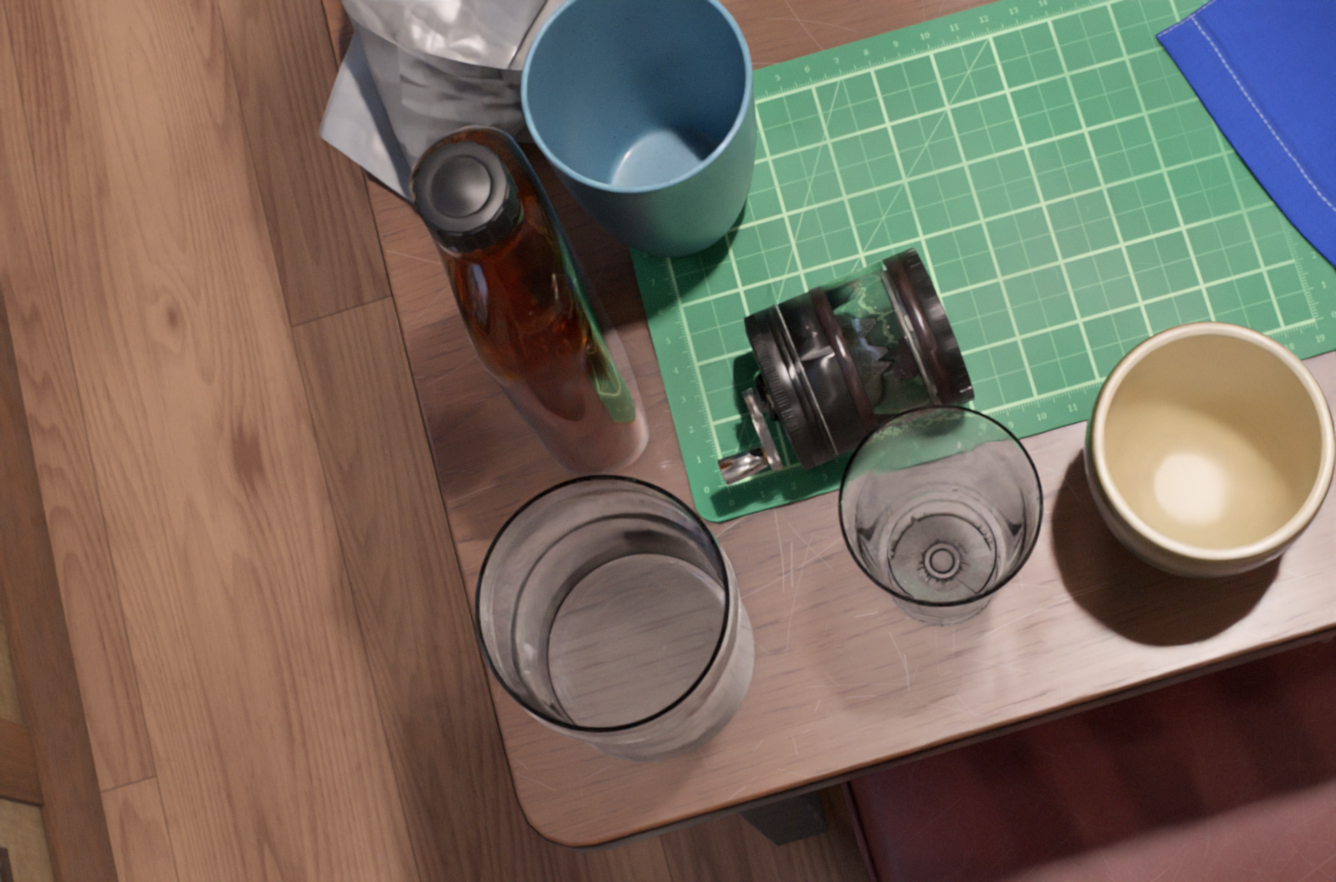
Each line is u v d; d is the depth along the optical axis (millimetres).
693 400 886
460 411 900
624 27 841
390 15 920
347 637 1659
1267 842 1097
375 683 1648
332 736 1643
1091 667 844
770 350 822
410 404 1696
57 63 1805
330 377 1710
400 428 1693
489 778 1621
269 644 1665
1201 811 1104
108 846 1638
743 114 789
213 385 1720
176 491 1704
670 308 896
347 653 1656
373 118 918
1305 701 1113
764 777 850
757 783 850
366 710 1644
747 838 1587
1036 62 902
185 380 1724
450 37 927
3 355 1721
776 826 1417
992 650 850
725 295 895
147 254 1754
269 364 1718
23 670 1582
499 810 1614
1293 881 1093
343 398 1704
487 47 926
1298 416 800
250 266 1740
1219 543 831
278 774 1641
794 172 904
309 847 1625
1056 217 885
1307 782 1101
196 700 1662
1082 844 1108
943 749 860
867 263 891
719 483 877
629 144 910
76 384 1735
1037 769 1120
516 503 888
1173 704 1122
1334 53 882
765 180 904
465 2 927
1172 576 848
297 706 1651
